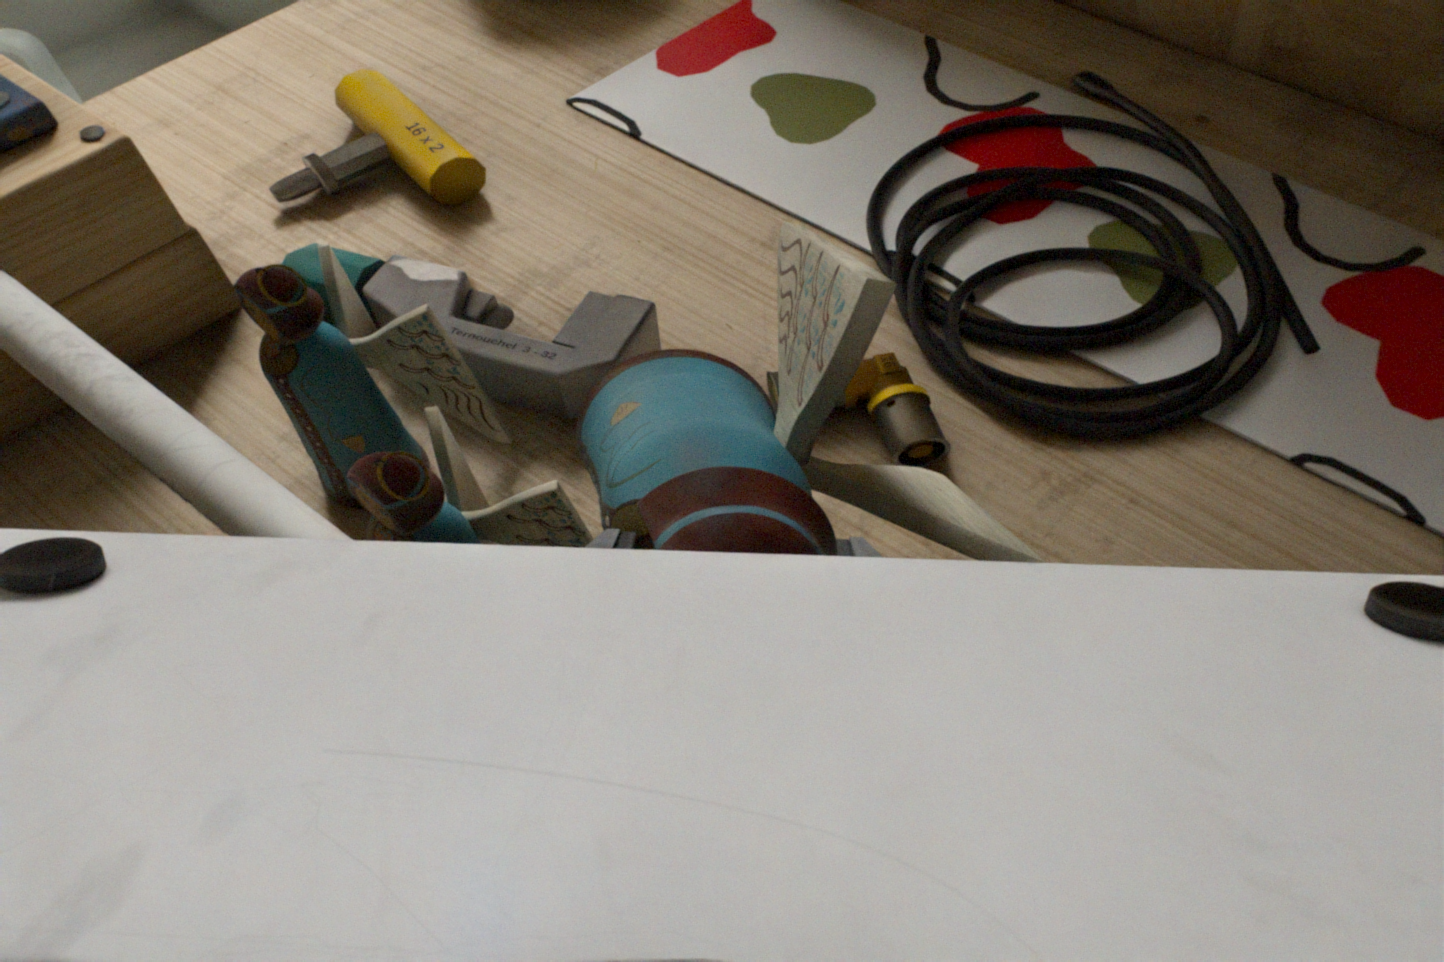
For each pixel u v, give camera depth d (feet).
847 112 1.750
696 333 1.500
